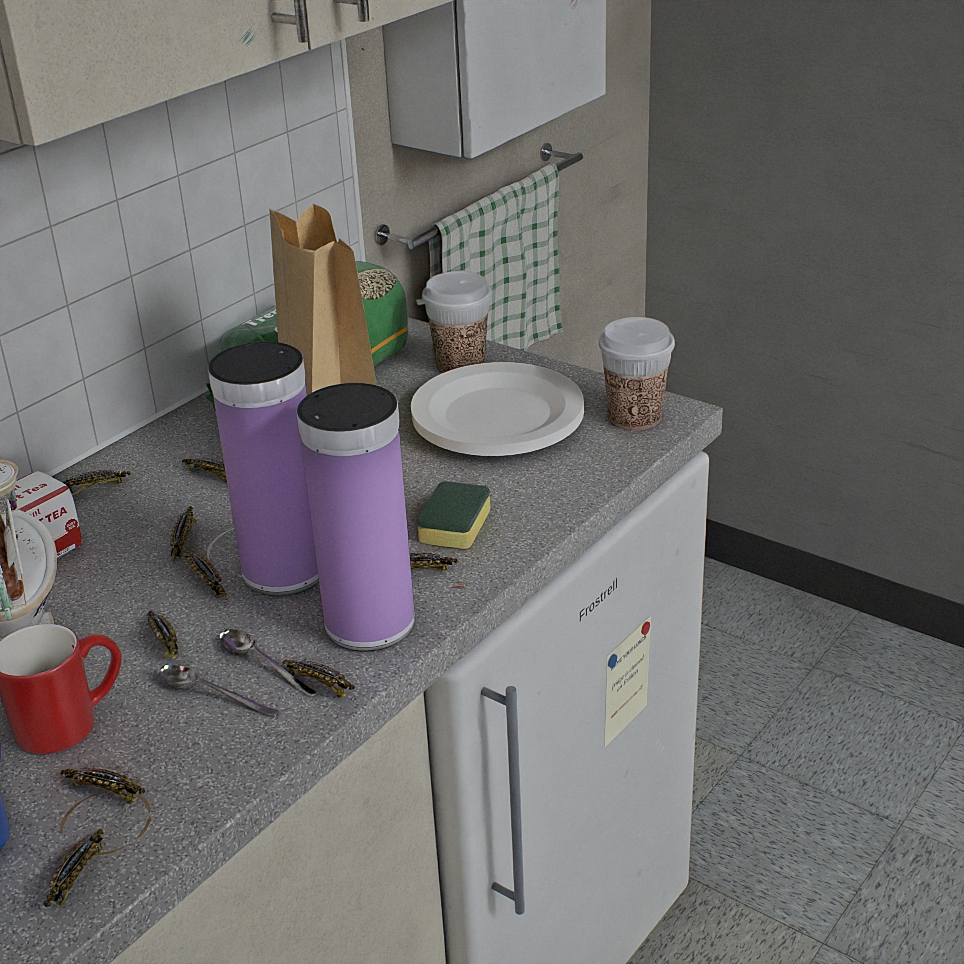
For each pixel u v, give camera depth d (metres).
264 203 1.904
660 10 2.564
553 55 2.103
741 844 2.367
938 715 2.617
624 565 1.709
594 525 1.614
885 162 2.432
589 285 2.681
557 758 1.713
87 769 1.259
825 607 2.913
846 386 2.680
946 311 2.487
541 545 1.561
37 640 1.323
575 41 2.139
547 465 1.707
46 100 1.237
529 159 2.398
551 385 1.826
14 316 1.629
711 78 2.563
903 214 2.454
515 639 1.540
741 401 2.845
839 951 2.172
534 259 2.357
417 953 1.651
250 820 1.242
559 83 2.137
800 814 2.419
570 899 1.870
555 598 1.588
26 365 1.662
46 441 1.719
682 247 2.766
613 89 2.550
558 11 2.081
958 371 2.524
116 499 1.685
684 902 2.266
